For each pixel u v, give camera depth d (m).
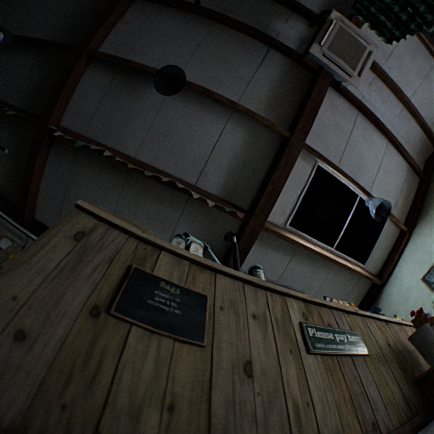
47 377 0.253
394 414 0.456
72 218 0.714
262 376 0.535
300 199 3.343
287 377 0.559
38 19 1.857
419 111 2.923
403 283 3.360
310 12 2.183
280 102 2.966
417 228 3.508
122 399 0.310
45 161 2.639
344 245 3.691
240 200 3.247
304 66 2.814
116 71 2.519
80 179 2.842
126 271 0.669
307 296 1.045
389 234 3.854
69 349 0.341
